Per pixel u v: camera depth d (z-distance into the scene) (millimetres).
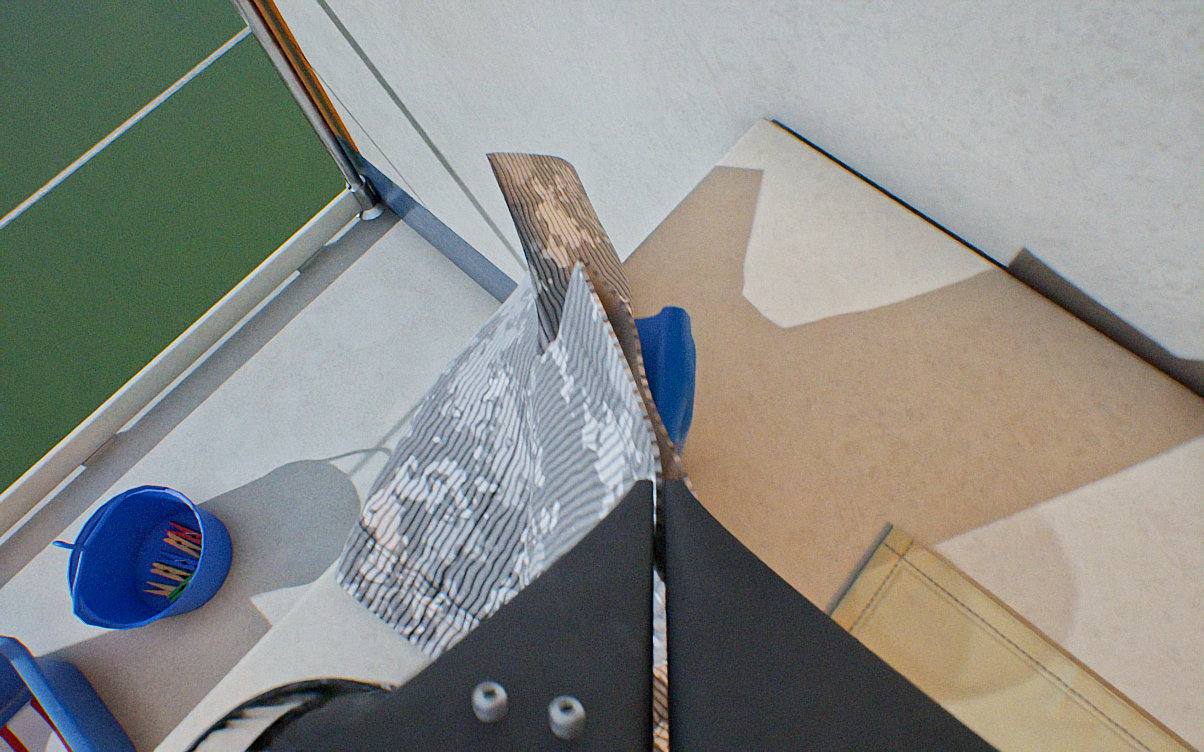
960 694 254
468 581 278
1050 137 257
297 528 1038
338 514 1042
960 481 282
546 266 270
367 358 1128
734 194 336
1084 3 216
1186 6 199
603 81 441
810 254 322
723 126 389
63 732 838
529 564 224
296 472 1068
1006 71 250
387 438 1079
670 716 78
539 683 79
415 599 276
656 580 144
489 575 278
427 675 81
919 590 267
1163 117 225
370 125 908
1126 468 280
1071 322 303
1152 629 259
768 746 68
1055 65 237
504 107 575
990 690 254
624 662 83
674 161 452
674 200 489
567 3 407
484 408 295
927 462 286
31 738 945
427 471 293
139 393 1080
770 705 74
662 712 256
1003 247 311
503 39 492
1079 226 276
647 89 414
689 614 93
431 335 1135
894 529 275
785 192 334
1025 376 296
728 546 114
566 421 218
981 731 249
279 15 832
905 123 299
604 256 296
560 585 102
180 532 1033
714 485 288
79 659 992
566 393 219
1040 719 250
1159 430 285
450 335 1133
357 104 878
